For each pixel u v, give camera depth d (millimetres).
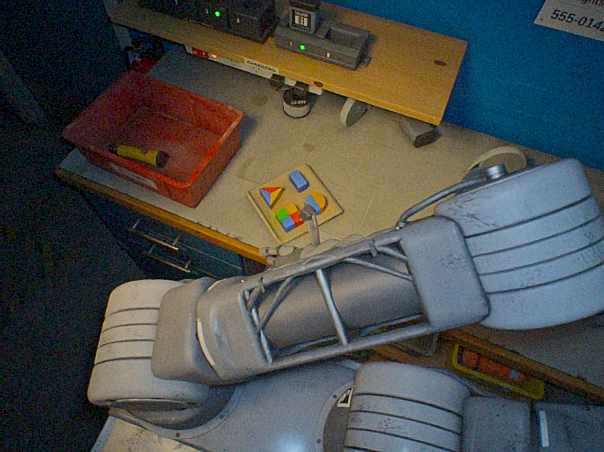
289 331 326
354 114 1116
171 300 377
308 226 635
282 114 1167
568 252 235
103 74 1809
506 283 249
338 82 876
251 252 940
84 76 1882
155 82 1055
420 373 371
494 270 252
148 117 1138
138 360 368
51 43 1780
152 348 375
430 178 1065
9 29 1823
